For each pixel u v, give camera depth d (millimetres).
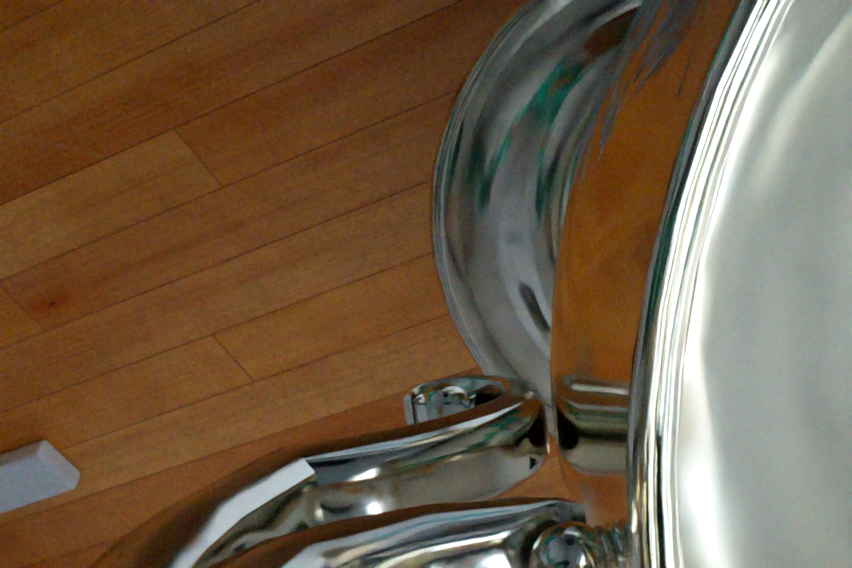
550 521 118
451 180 297
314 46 1451
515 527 117
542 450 152
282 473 135
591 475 136
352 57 1455
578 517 118
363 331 1697
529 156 290
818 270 201
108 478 1918
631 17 293
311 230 1606
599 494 134
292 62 1466
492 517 118
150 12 1445
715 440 192
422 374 1733
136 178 1584
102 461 1897
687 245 109
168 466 1889
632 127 132
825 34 189
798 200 197
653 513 108
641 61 136
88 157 1572
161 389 1796
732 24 105
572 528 115
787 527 196
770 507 195
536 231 288
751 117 188
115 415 1836
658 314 106
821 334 202
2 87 1523
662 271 106
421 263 1621
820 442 201
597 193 137
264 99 1499
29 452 1858
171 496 1928
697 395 190
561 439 147
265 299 1680
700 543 186
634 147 130
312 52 1456
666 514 111
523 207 290
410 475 140
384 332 1695
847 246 202
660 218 106
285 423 1813
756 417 196
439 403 160
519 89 295
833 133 196
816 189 198
